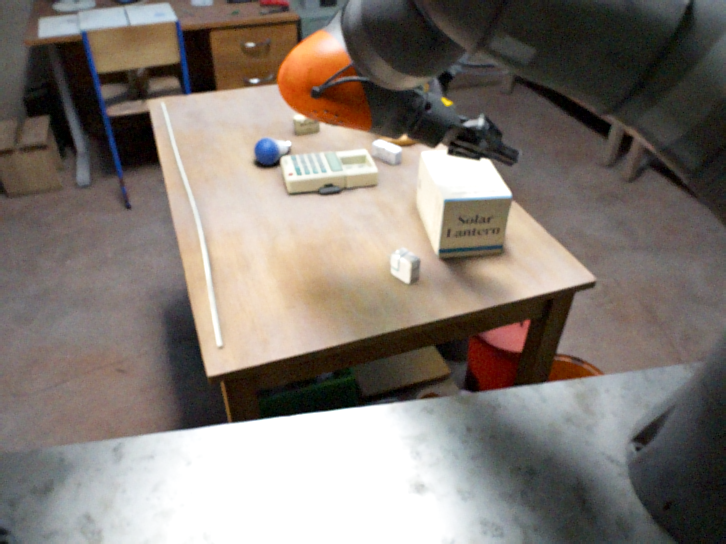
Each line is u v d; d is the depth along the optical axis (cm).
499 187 107.2
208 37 278.9
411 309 99.9
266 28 277.9
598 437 76.9
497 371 173.4
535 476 72.2
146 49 247.0
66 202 284.9
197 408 190.0
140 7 279.8
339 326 96.4
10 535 63.8
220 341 92.1
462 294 103.2
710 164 47.4
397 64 65.7
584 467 73.3
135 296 232.0
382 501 69.3
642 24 44.3
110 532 65.5
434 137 87.9
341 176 128.2
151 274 242.9
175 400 192.3
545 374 124.1
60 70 286.9
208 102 166.6
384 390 166.9
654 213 287.2
